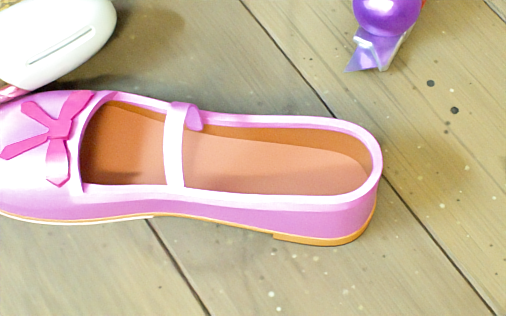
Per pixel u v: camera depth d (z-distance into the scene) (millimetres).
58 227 554
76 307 530
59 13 555
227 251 542
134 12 626
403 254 537
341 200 494
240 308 526
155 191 525
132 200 533
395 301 524
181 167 510
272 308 525
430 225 545
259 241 545
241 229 549
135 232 550
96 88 599
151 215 551
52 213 544
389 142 572
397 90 589
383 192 556
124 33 618
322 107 586
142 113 575
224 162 554
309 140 547
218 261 540
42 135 538
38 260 544
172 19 622
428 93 587
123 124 574
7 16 565
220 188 546
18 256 546
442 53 601
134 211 547
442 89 588
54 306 531
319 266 536
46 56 552
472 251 537
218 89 595
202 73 601
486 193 553
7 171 539
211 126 555
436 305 522
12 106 562
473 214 547
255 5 625
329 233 525
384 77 594
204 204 527
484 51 601
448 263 534
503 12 614
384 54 587
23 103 557
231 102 590
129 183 555
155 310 527
